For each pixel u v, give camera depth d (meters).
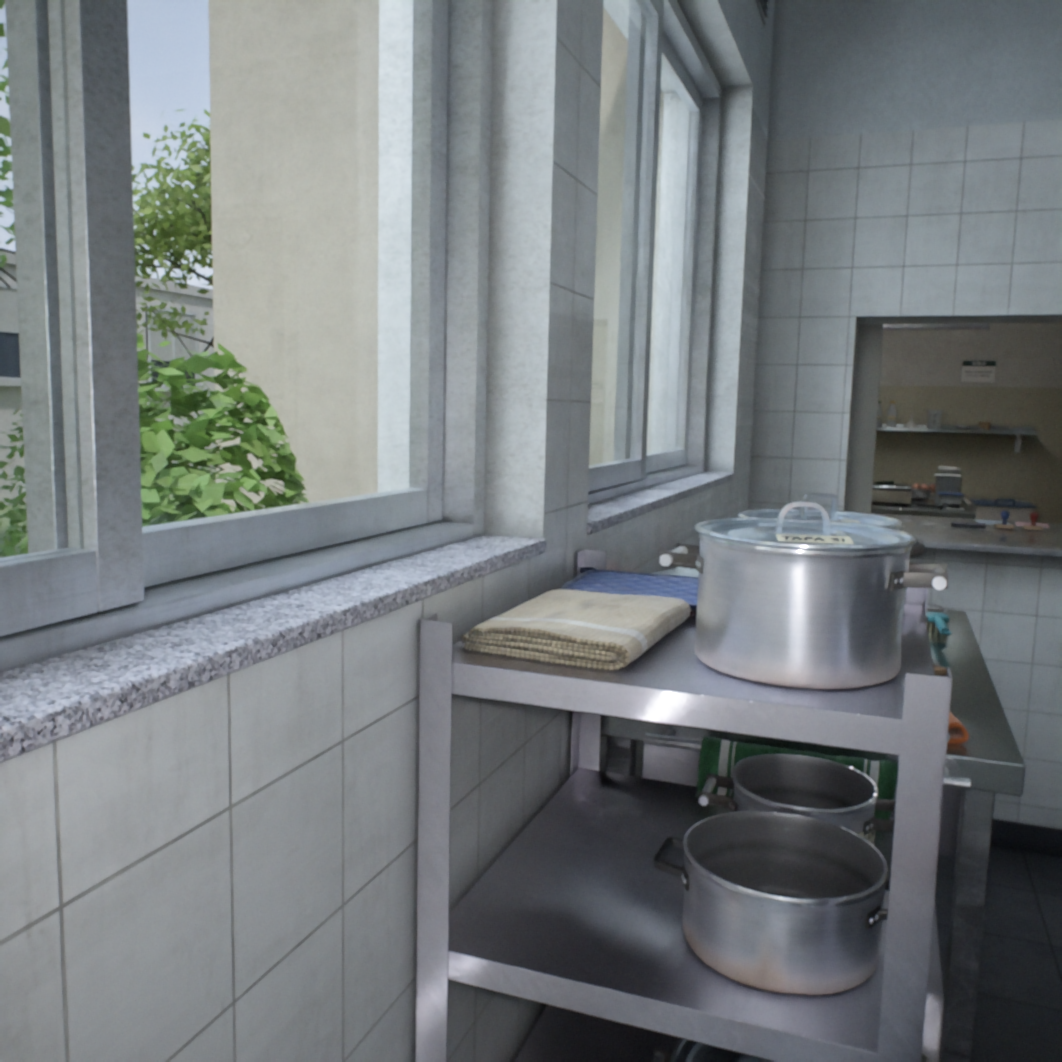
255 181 3.701
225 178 3.747
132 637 0.686
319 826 0.797
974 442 7.656
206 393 2.868
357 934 0.870
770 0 2.883
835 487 3.077
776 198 3.043
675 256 2.799
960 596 2.982
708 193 2.713
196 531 0.823
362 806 0.863
